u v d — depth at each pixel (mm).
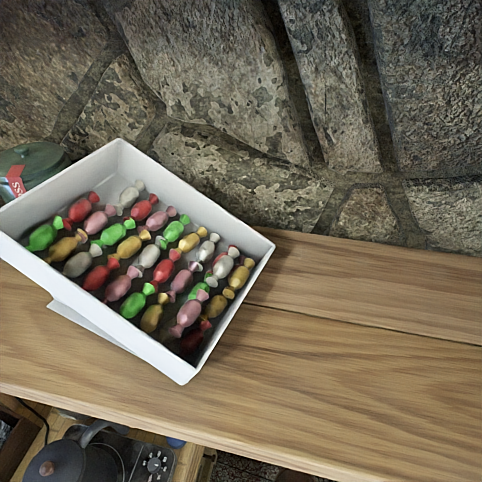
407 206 405
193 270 325
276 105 324
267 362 294
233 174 404
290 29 285
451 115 302
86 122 398
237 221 334
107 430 796
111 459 693
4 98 403
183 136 382
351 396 272
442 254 389
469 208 370
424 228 407
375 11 262
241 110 335
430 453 243
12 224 272
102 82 354
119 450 725
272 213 435
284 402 270
